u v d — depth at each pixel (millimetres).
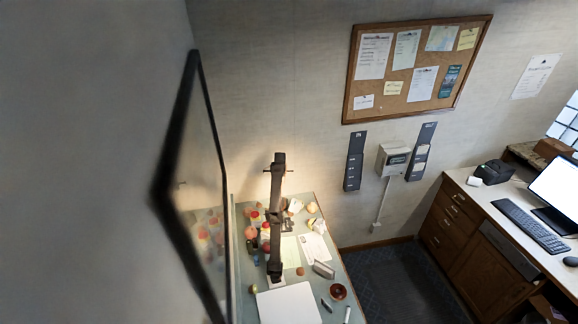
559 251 1517
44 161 211
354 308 1323
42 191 205
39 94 217
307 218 1777
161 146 510
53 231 210
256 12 1187
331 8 1234
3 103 182
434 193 2286
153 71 531
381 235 2549
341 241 2483
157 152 482
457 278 2177
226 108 1445
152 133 471
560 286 1395
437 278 2389
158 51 589
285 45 1298
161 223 448
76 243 234
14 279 171
